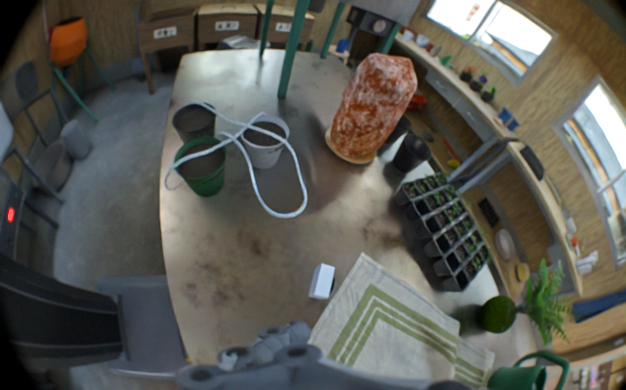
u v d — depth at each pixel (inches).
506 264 54.22
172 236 10.80
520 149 45.47
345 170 18.21
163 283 24.04
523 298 57.59
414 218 16.56
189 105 13.02
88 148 34.47
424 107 91.74
